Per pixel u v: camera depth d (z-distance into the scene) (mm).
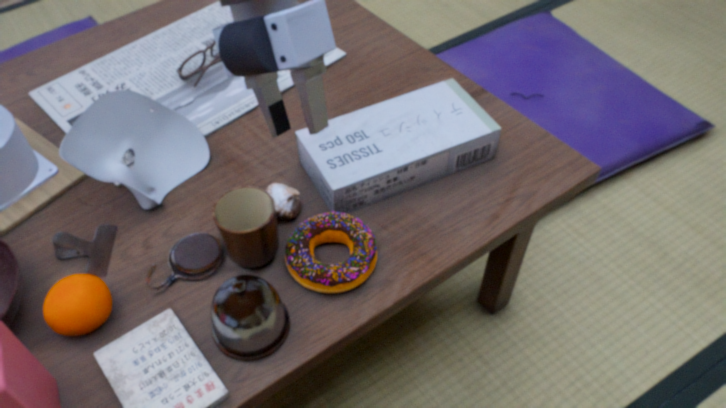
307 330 640
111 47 981
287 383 625
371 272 667
